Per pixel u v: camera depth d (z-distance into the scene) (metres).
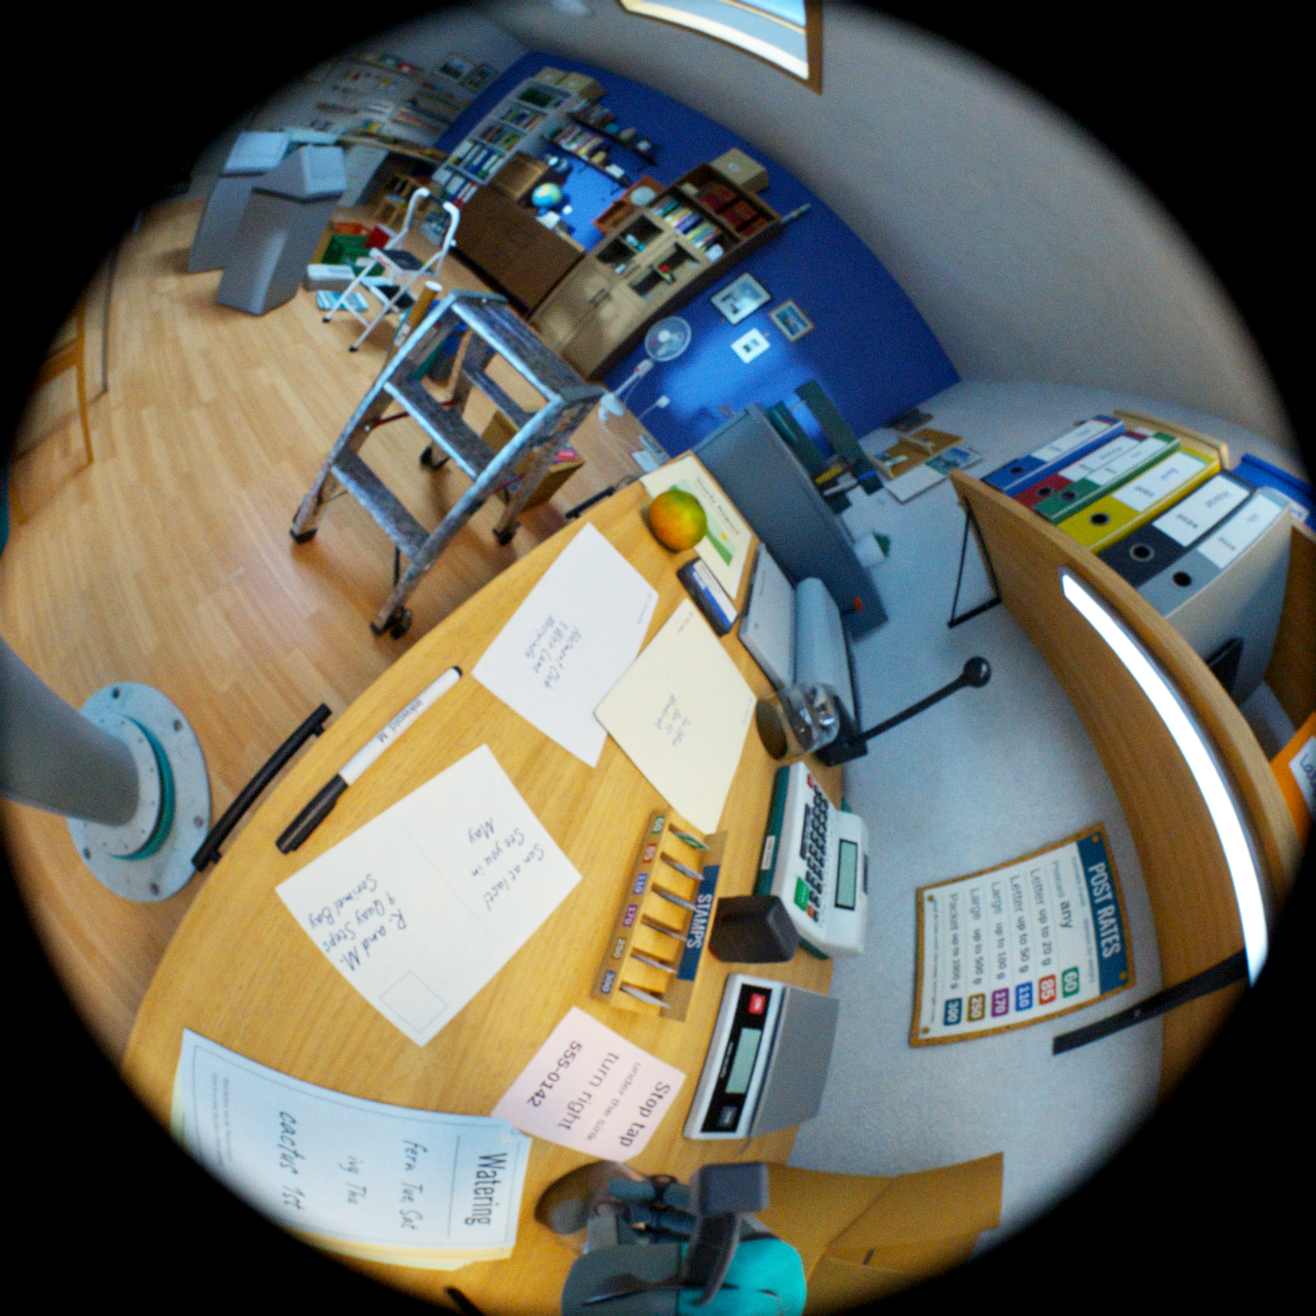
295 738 0.194
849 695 0.579
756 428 0.725
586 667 0.304
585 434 2.272
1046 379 0.962
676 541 0.458
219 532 0.586
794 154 1.000
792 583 0.790
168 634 0.429
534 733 0.246
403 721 0.177
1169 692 0.112
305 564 0.802
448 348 1.289
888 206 0.930
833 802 0.579
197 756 0.417
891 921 0.399
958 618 0.707
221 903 0.072
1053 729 0.387
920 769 0.553
